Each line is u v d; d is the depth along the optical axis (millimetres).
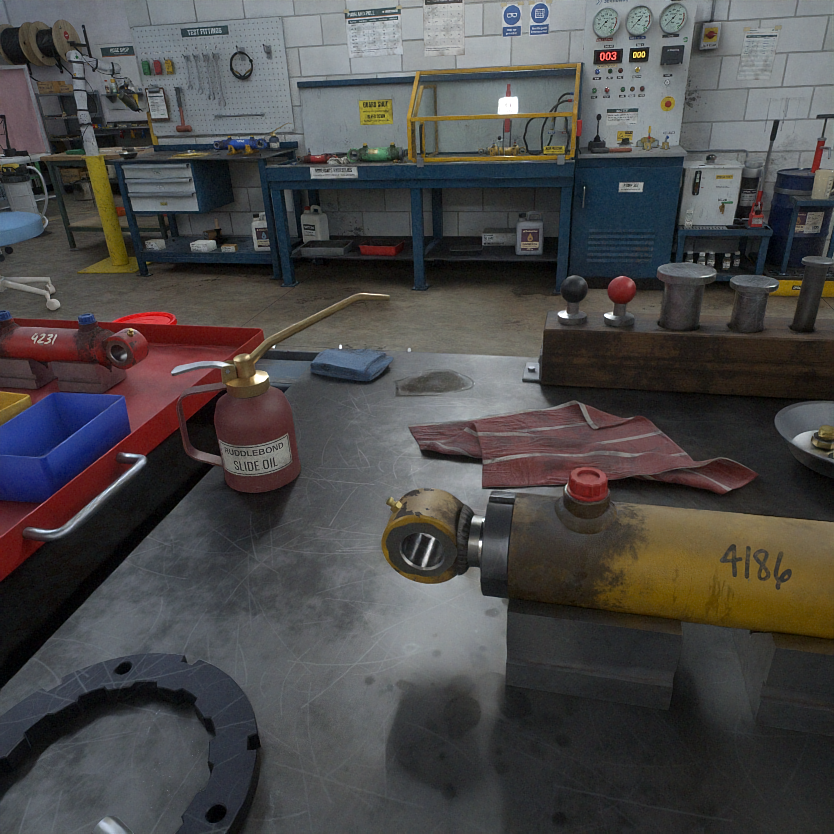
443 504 461
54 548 890
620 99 4371
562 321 877
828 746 411
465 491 678
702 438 753
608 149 4212
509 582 431
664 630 411
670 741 418
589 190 4317
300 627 519
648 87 4303
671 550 406
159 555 607
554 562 419
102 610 546
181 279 5340
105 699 463
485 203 5203
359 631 513
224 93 5253
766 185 4704
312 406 870
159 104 5376
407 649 495
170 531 639
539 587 427
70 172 9877
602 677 439
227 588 563
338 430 808
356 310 4433
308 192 5329
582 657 434
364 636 508
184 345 1113
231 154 5034
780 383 823
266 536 625
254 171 5511
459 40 4726
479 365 968
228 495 691
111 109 9767
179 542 623
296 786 402
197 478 969
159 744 432
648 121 4392
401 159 4706
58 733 443
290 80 5116
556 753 414
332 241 5067
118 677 465
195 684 457
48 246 6713
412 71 4894
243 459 672
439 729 433
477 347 3743
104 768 419
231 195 5510
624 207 4316
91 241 6843
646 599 412
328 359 961
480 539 449
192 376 1000
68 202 9330
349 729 436
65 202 9342
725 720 430
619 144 4317
